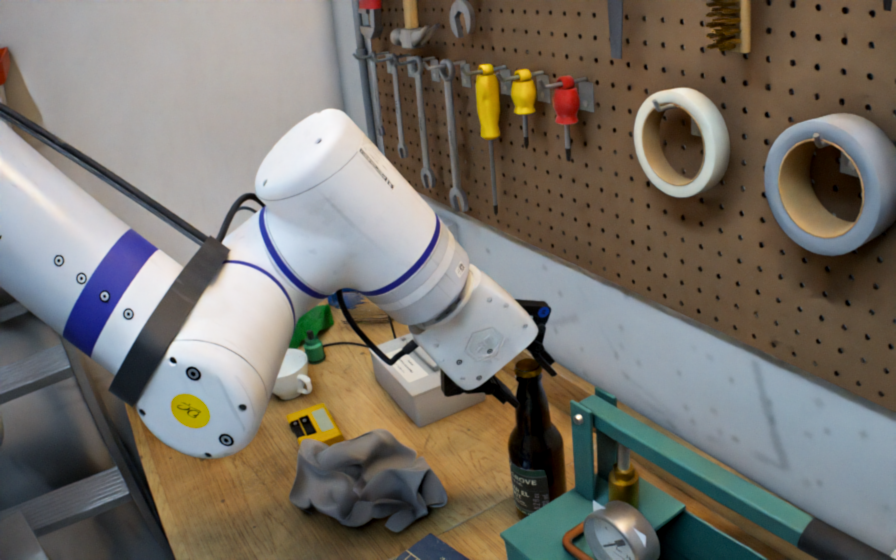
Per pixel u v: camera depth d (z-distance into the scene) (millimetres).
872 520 668
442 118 1076
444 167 1120
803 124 526
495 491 904
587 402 672
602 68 763
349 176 532
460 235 1183
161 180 1219
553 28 805
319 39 1344
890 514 646
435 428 1033
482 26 915
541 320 737
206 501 877
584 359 1005
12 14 916
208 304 453
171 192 1239
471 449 986
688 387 844
